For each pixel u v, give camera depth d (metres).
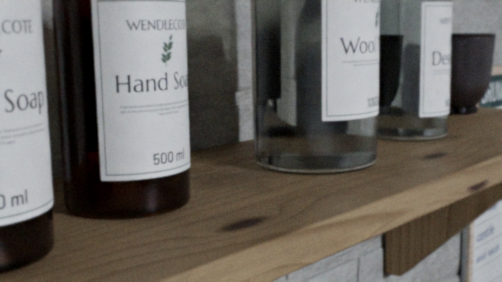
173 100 0.403
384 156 0.574
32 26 0.315
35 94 0.319
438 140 0.647
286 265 0.367
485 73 0.796
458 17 0.986
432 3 0.621
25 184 0.314
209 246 0.348
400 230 0.869
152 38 0.388
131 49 0.383
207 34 0.623
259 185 0.478
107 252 0.341
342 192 0.454
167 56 0.396
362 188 0.464
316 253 0.387
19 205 0.313
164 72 0.395
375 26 0.510
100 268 0.319
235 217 0.400
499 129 0.707
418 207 0.470
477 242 1.079
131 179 0.394
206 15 0.620
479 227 1.080
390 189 0.460
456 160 0.552
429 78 0.631
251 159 0.572
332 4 0.485
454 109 0.811
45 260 0.331
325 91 0.494
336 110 0.497
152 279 0.304
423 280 0.982
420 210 0.473
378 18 0.516
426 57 0.627
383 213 0.437
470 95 0.797
